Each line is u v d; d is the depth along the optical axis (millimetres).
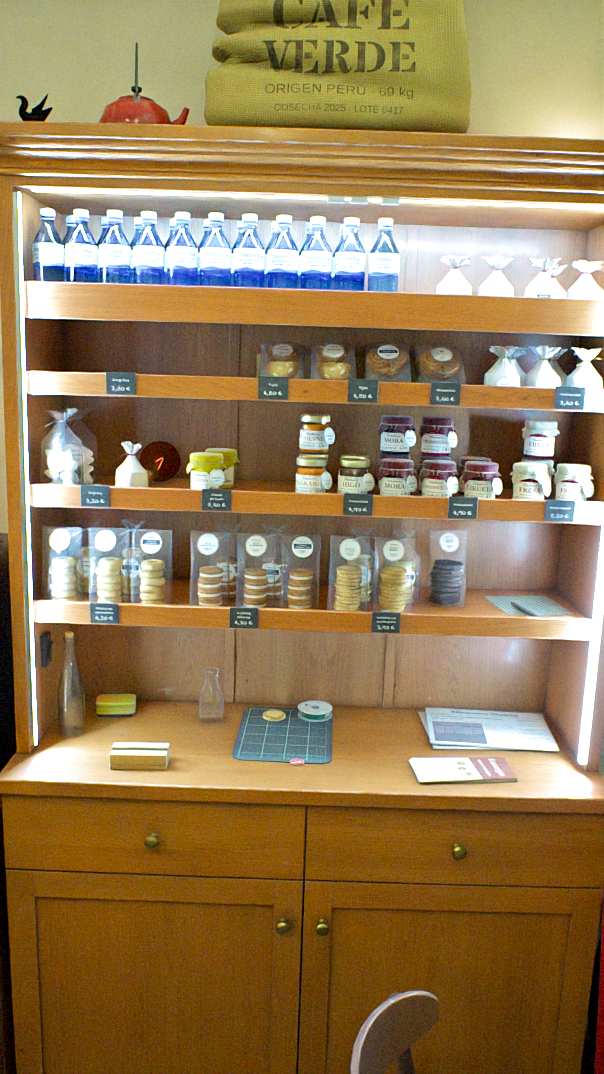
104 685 2200
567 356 2028
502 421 2060
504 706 2202
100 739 1965
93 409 2063
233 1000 1888
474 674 2185
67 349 2035
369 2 1587
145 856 1811
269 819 1792
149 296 1704
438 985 1876
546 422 1894
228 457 1912
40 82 1937
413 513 1785
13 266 1680
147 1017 1899
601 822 1787
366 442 2072
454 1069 1919
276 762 1881
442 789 1783
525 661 2177
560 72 1923
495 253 1984
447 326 1710
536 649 2171
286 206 1787
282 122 1604
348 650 2176
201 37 1916
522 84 1929
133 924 1852
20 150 1614
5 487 2121
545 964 1863
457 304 1702
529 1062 1914
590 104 1936
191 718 2098
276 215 1902
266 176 1637
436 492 1816
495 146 1591
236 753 1912
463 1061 1914
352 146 1597
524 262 1987
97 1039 1911
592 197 1645
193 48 1921
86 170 1638
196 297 1704
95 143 1602
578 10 1897
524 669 2182
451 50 1601
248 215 1715
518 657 2175
